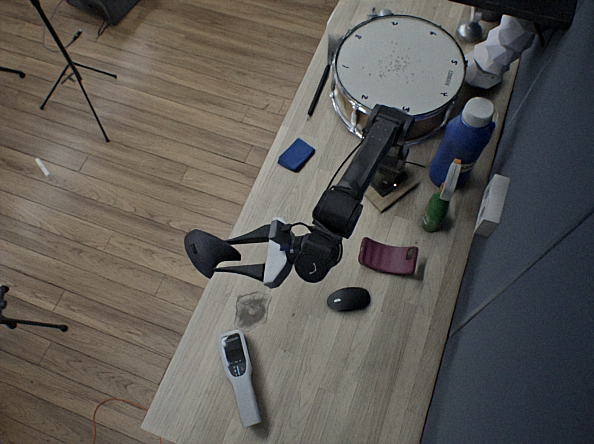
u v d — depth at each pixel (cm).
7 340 223.3
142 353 219.9
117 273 235.0
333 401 123.7
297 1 301.6
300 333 130.5
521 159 114.3
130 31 294.7
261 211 144.7
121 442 205.8
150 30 294.7
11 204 250.5
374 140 99.7
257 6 300.7
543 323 67.8
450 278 135.7
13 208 249.6
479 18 160.1
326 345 129.1
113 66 284.4
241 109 271.0
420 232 141.2
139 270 235.4
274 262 95.7
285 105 271.4
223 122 267.8
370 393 124.3
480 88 160.6
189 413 123.2
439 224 136.8
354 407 123.0
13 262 238.1
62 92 277.7
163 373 216.4
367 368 126.7
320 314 132.4
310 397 124.2
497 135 153.5
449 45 150.6
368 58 149.2
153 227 244.0
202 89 276.8
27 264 237.5
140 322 225.4
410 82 145.4
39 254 239.5
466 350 105.3
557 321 63.3
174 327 224.3
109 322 225.7
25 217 247.5
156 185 253.3
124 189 252.7
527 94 134.9
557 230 74.7
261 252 139.7
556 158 87.5
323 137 154.4
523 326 75.2
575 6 112.3
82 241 241.8
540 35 127.8
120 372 216.9
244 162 257.7
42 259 238.4
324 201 88.5
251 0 302.7
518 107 140.3
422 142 153.0
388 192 144.6
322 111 158.3
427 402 123.2
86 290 231.9
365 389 124.7
